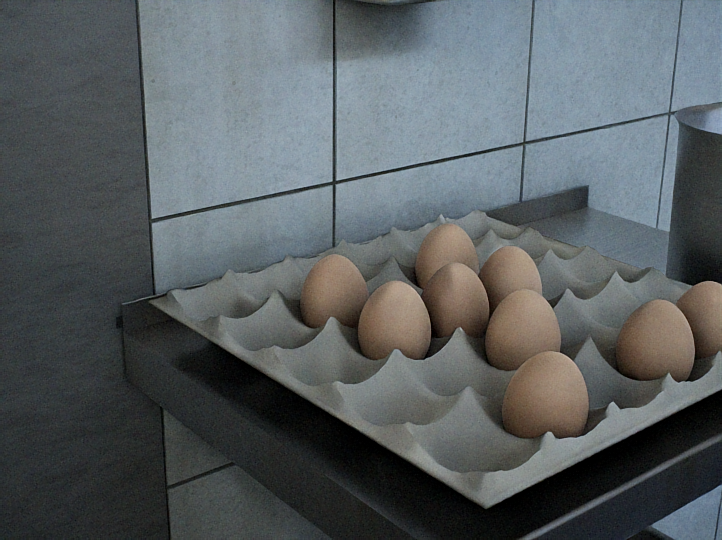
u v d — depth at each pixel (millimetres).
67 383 681
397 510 504
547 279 728
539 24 861
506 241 789
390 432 522
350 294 638
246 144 715
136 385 695
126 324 692
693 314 605
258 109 713
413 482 527
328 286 636
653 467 543
